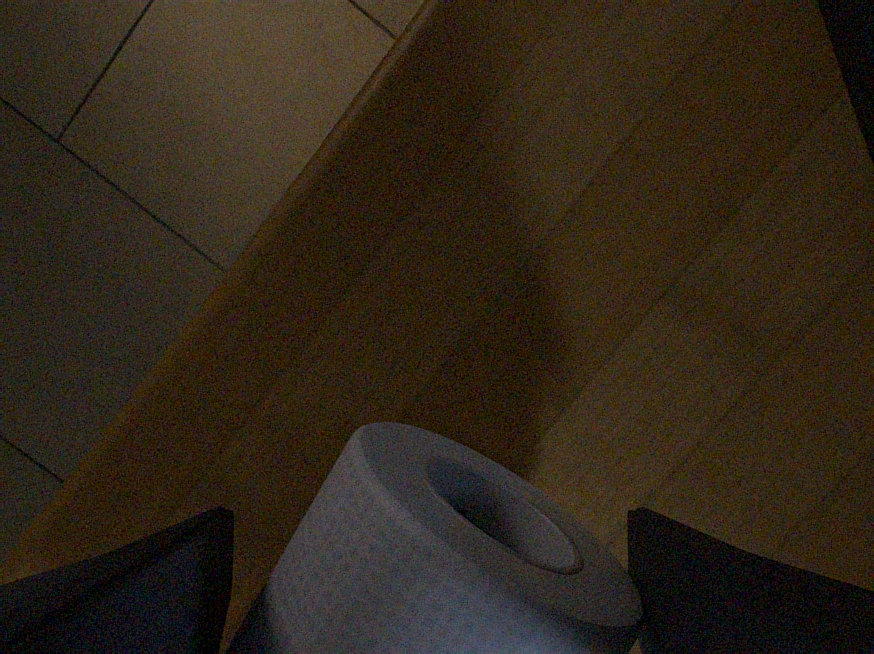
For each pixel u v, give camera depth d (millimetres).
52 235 957
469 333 134
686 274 131
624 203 130
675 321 132
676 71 127
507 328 134
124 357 973
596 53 127
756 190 129
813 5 124
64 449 993
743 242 130
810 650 72
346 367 137
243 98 921
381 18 900
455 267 133
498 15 127
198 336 138
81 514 143
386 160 131
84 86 930
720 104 127
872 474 134
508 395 136
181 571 102
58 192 949
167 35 917
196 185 938
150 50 920
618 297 132
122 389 978
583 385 135
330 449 139
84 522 143
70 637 76
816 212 129
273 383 138
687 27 126
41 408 987
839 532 135
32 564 145
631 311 132
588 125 129
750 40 126
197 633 108
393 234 133
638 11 126
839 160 127
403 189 132
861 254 129
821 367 132
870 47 115
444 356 135
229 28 911
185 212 944
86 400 983
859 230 129
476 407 136
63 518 143
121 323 967
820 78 126
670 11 126
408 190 132
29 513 1007
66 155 942
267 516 141
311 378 137
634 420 135
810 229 129
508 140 130
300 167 928
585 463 136
